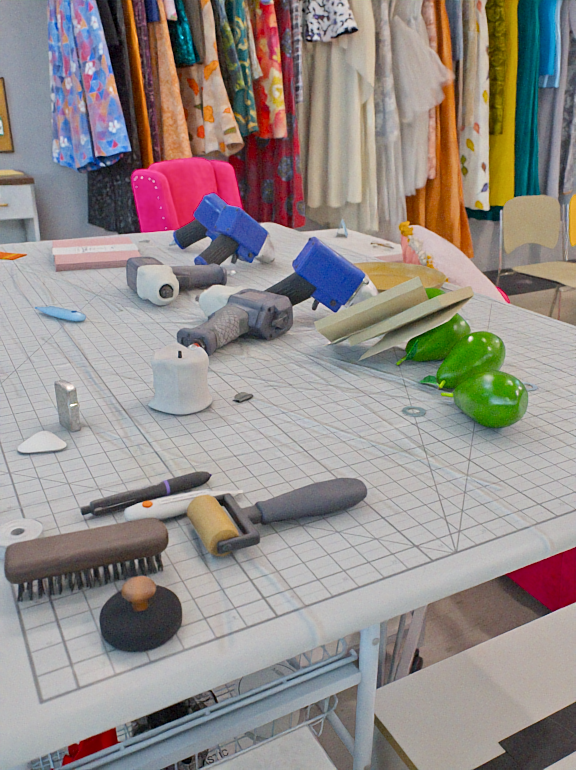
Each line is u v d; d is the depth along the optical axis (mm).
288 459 780
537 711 834
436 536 647
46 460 774
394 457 786
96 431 841
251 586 580
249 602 562
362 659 748
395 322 1005
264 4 3577
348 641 1592
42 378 993
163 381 869
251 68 3664
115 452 792
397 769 813
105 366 1038
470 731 807
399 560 613
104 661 503
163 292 1292
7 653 510
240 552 622
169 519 669
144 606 526
